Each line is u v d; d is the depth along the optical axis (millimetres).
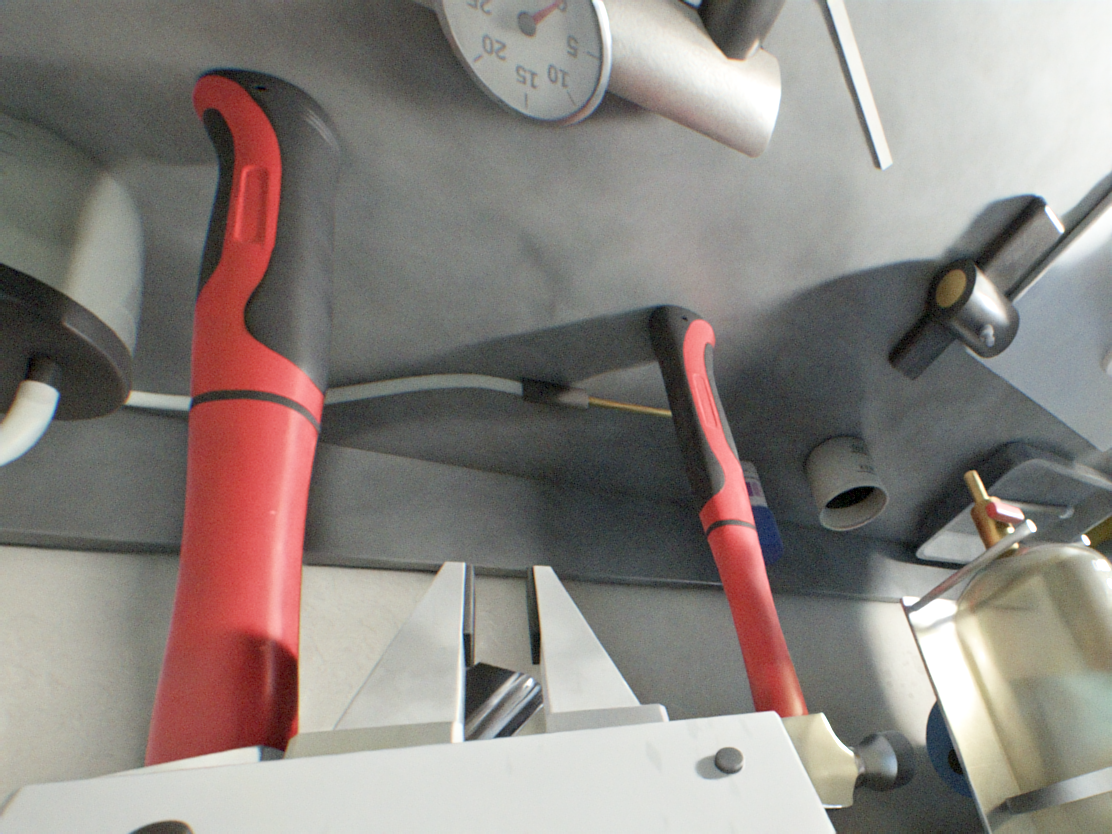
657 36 210
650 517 497
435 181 258
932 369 460
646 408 402
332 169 222
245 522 151
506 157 258
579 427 410
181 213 243
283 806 76
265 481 157
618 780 97
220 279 175
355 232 267
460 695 122
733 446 321
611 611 450
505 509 417
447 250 285
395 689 113
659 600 482
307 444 172
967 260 363
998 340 400
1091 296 426
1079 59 288
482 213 275
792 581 571
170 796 73
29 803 67
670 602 488
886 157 303
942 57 271
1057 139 321
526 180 268
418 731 105
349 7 206
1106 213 364
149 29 197
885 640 644
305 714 309
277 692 140
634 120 259
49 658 262
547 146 258
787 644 549
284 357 173
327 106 227
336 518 347
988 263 370
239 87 207
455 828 81
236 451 157
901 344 421
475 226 279
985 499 289
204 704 131
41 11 188
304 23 206
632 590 470
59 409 213
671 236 309
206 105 204
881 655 628
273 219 189
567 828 87
